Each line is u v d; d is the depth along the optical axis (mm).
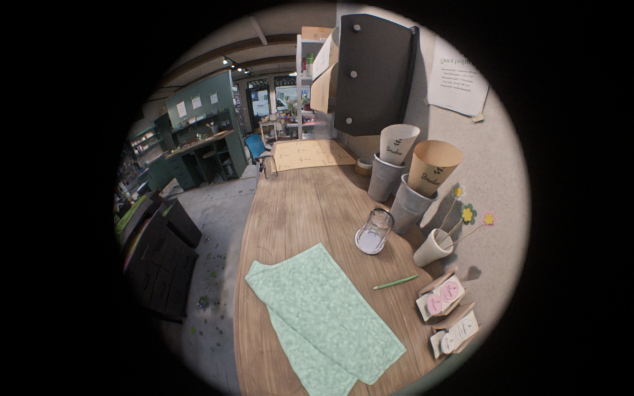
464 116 171
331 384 110
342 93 333
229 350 523
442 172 201
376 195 475
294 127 2556
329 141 1025
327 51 278
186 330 495
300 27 957
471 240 217
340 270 296
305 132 2983
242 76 3161
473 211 129
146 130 1103
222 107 1519
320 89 450
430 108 270
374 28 147
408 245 350
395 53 213
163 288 471
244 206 1702
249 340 167
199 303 737
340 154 816
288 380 115
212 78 1114
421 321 192
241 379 94
